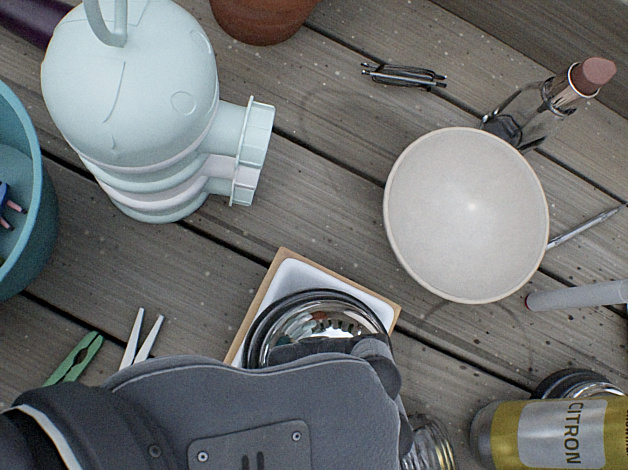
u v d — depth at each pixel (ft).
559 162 1.592
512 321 1.467
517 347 1.458
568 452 1.105
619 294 1.094
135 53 0.742
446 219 1.452
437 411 1.388
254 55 1.461
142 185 1.010
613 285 1.118
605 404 1.104
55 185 1.310
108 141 0.776
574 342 1.492
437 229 1.444
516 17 1.483
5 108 1.054
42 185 1.036
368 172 1.464
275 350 0.821
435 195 1.439
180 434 0.495
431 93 1.538
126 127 0.765
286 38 1.460
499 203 1.415
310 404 0.568
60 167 1.320
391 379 0.640
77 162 1.331
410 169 1.358
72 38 0.744
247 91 1.440
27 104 1.330
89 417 0.424
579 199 1.570
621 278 1.554
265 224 1.391
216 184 1.259
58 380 1.209
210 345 1.316
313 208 1.420
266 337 1.096
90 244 1.303
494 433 1.242
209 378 0.533
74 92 0.739
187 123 0.817
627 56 1.405
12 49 1.345
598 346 1.504
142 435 0.448
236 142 0.973
